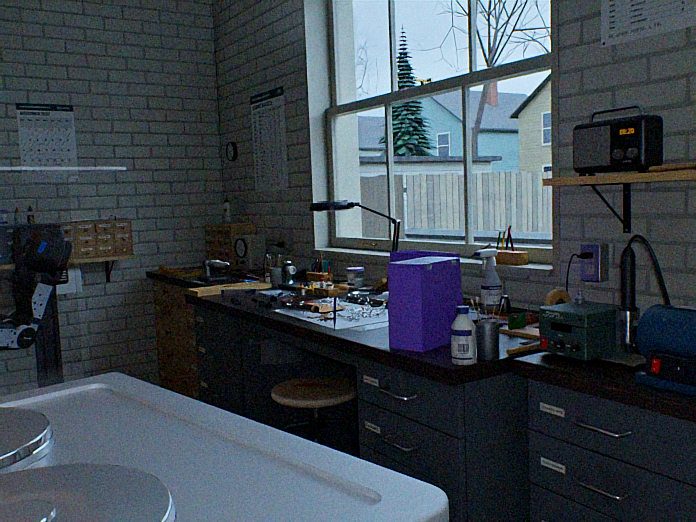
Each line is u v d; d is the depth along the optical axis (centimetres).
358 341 192.5
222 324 281.8
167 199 427.8
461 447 163.3
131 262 417.8
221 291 291.3
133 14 409.7
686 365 130.9
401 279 178.8
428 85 282.9
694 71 179.4
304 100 349.5
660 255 191.8
